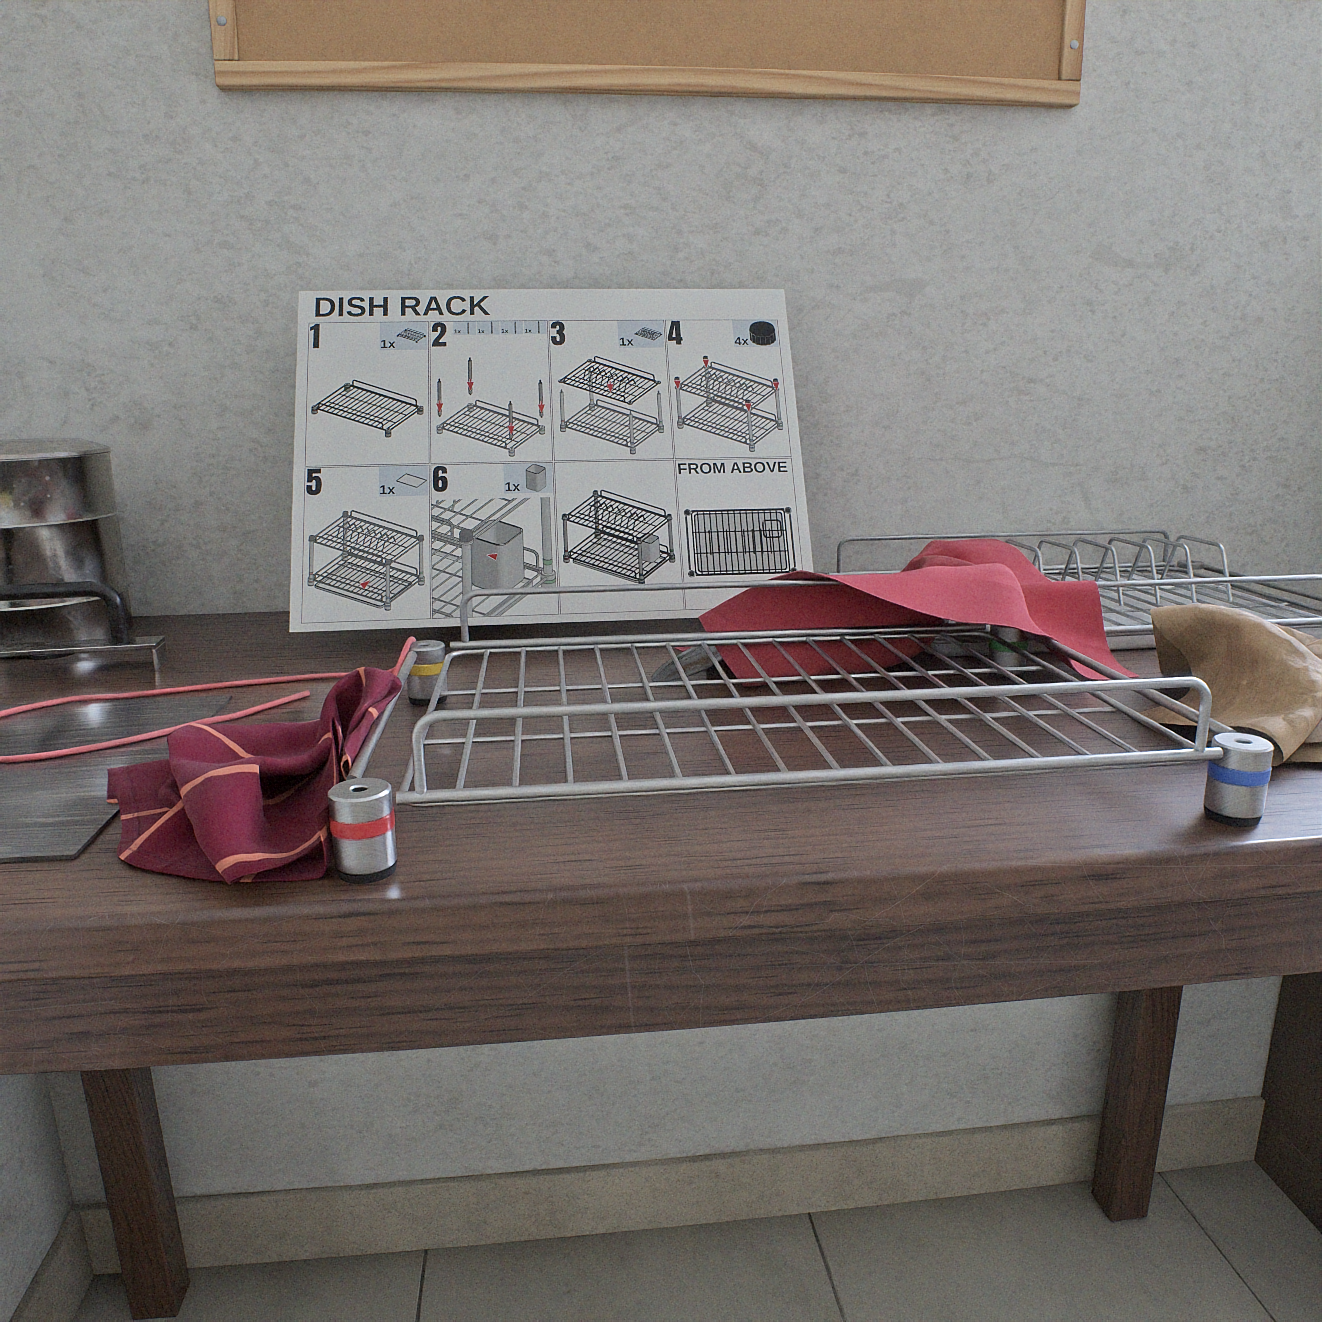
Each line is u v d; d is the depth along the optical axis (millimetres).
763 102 902
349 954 413
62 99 837
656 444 860
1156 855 446
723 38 874
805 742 589
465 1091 1120
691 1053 1141
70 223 861
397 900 412
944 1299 1081
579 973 472
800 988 487
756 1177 1180
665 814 492
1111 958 504
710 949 476
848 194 931
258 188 872
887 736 598
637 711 424
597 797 435
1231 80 943
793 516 857
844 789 520
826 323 958
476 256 907
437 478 834
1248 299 998
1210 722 500
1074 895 446
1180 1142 1243
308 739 543
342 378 846
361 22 839
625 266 924
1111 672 589
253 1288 1100
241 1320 1060
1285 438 1040
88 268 872
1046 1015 1184
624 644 684
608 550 834
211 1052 460
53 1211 1054
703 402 873
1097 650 738
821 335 960
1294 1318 1041
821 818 485
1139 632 768
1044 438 1010
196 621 918
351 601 803
